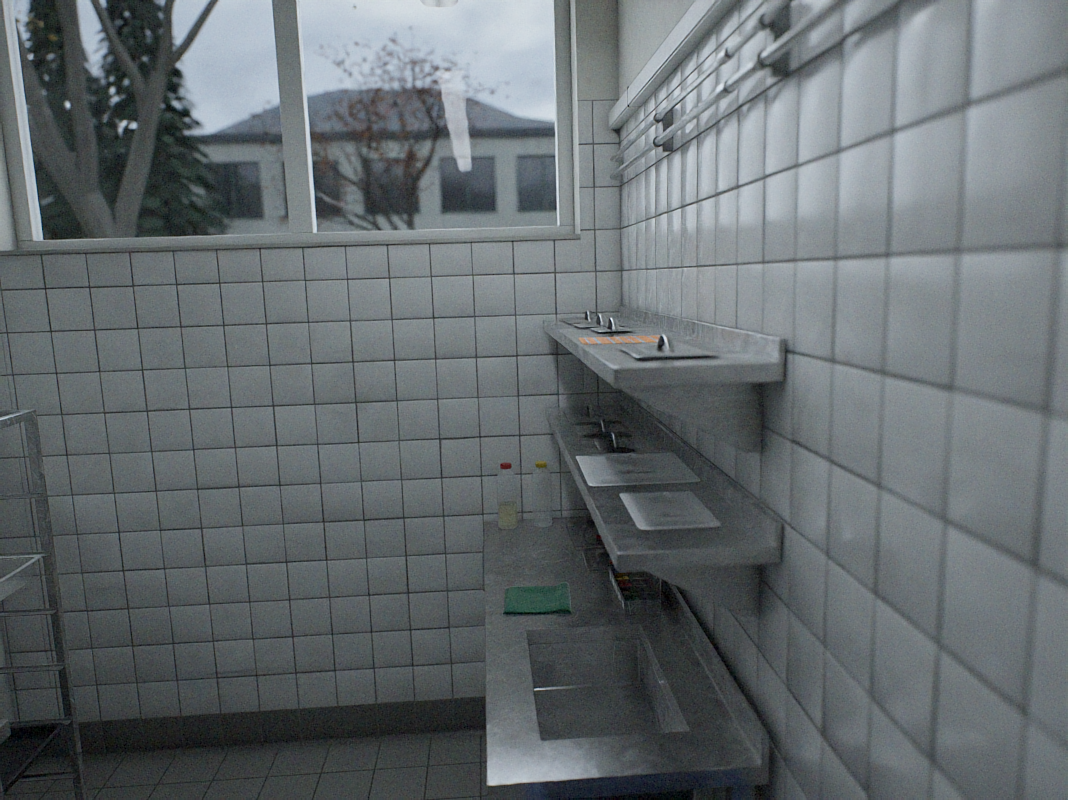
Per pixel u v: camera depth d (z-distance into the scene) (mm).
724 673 1709
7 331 2846
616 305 2974
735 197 1607
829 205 1178
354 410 2971
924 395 943
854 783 1175
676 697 1731
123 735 3112
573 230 3092
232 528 3011
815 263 1235
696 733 1594
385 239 3050
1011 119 770
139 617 3041
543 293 2949
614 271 2955
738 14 1544
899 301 991
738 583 1540
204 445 2955
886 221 1015
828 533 1233
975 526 854
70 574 2998
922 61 919
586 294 2960
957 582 894
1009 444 793
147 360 2892
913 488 976
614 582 2313
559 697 2068
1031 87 741
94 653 3052
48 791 2919
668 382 1357
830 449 1214
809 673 1327
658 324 2288
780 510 1431
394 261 2895
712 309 1800
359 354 2940
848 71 1101
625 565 1404
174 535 3000
